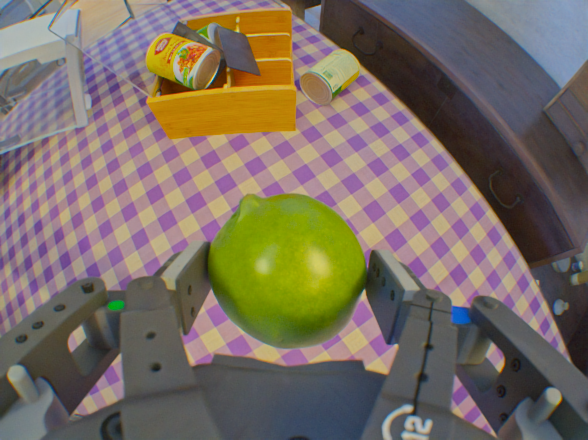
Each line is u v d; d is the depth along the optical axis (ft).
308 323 0.301
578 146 1.281
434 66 1.690
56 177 1.613
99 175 1.605
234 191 1.554
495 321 0.193
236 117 1.533
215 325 1.321
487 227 1.476
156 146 1.664
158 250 1.445
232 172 1.593
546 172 1.334
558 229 1.321
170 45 1.178
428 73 1.784
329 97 1.625
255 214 0.330
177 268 0.286
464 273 1.389
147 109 1.773
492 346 1.238
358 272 0.335
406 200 1.533
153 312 0.175
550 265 2.245
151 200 1.541
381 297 0.320
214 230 1.482
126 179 1.590
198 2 2.275
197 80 1.289
